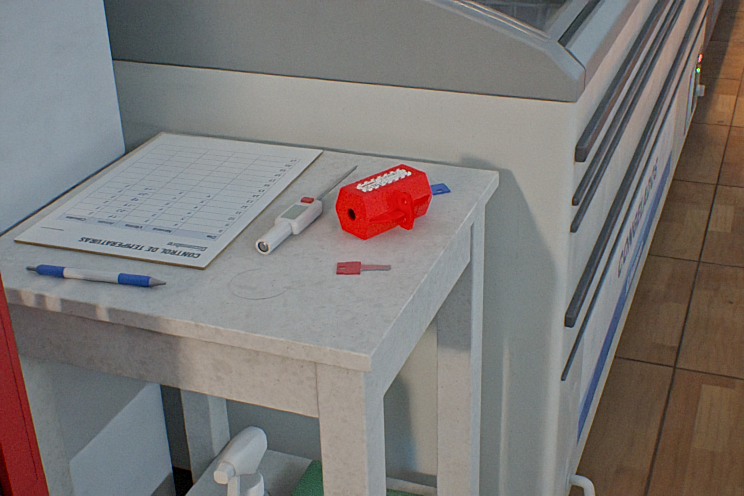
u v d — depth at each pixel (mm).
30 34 1104
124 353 973
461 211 1084
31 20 1102
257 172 1184
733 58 3677
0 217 1100
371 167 1197
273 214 1092
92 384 1303
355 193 1018
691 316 2143
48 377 1081
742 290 2231
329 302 925
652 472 1713
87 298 945
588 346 1530
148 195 1136
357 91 1238
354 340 868
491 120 1191
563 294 1264
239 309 919
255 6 1238
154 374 971
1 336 783
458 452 1302
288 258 1003
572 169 1191
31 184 1139
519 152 1195
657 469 1719
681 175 2783
